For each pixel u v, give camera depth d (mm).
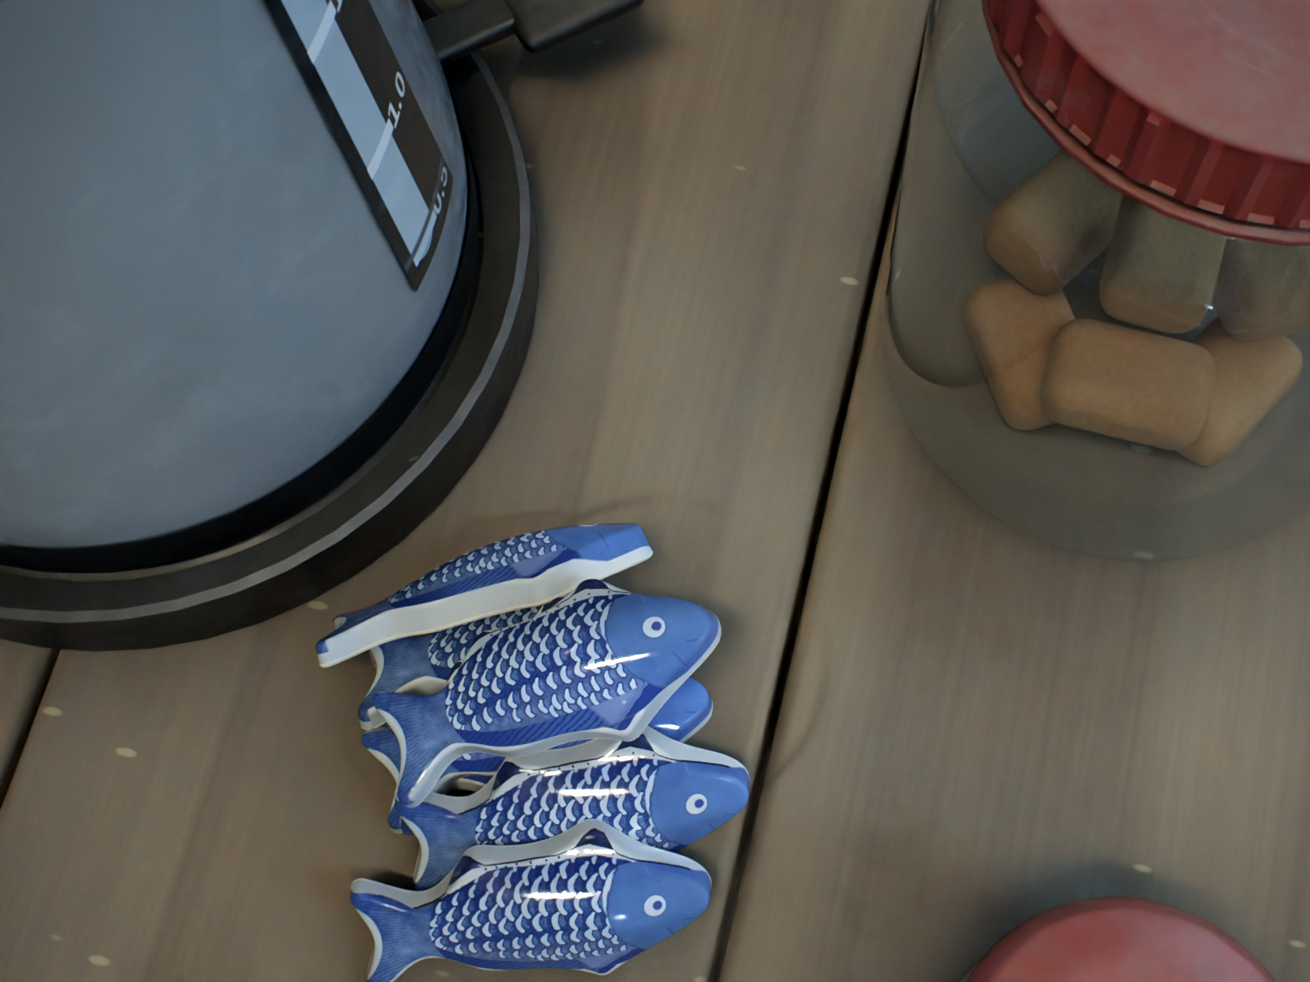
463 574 368
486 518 397
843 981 360
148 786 377
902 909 365
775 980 360
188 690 385
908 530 394
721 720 379
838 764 375
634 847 351
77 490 339
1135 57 257
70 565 369
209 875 370
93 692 385
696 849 370
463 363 390
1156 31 258
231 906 368
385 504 375
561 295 416
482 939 348
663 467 400
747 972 361
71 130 264
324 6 297
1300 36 257
